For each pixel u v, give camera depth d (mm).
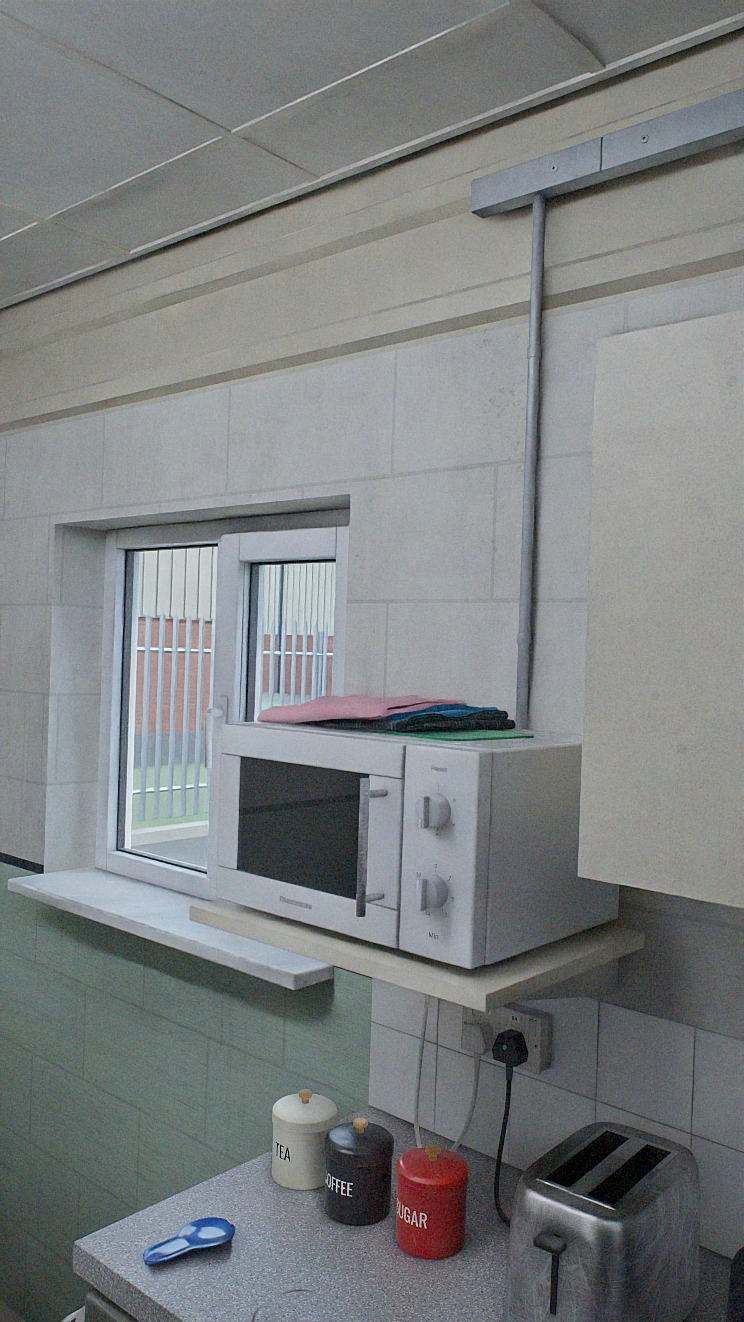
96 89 1664
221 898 1495
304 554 2129
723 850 1071
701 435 1095
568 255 1640
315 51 1537
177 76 1617
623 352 1157
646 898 1502
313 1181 1550
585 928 1395
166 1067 2235
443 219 1807
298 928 1408
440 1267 1366
